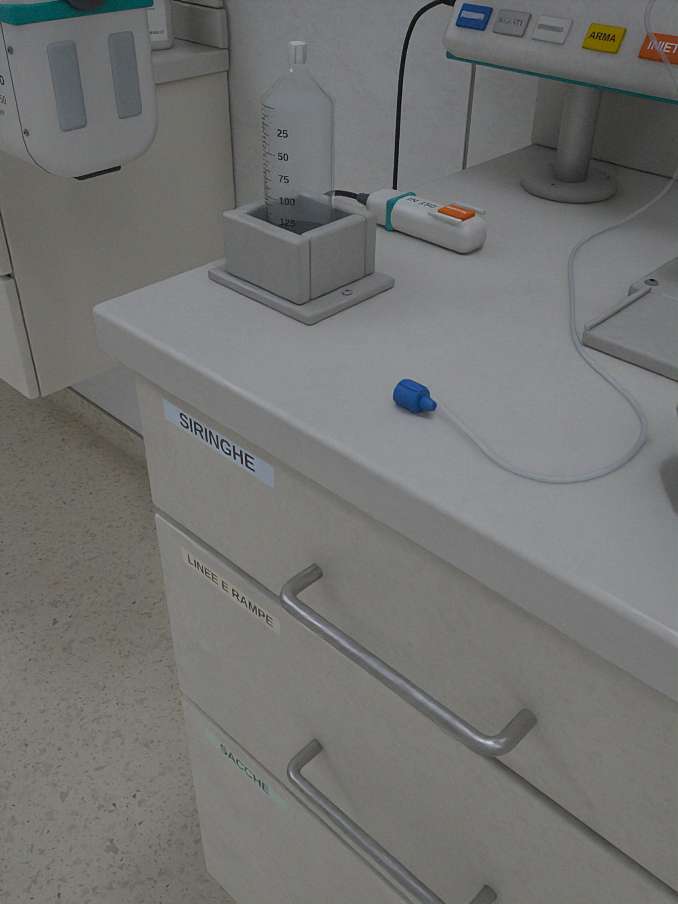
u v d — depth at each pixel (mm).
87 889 1184
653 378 546
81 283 1230
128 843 1238
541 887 558
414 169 1101
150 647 1532
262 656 704
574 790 492
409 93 1057
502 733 479
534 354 569
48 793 1300
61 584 1656
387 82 1073
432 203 721
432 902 595
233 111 1293
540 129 930
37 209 1135
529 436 493
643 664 390
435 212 694
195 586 739
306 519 571
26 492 1882
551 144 929
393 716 598
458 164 1050
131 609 1606
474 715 530
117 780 1319
